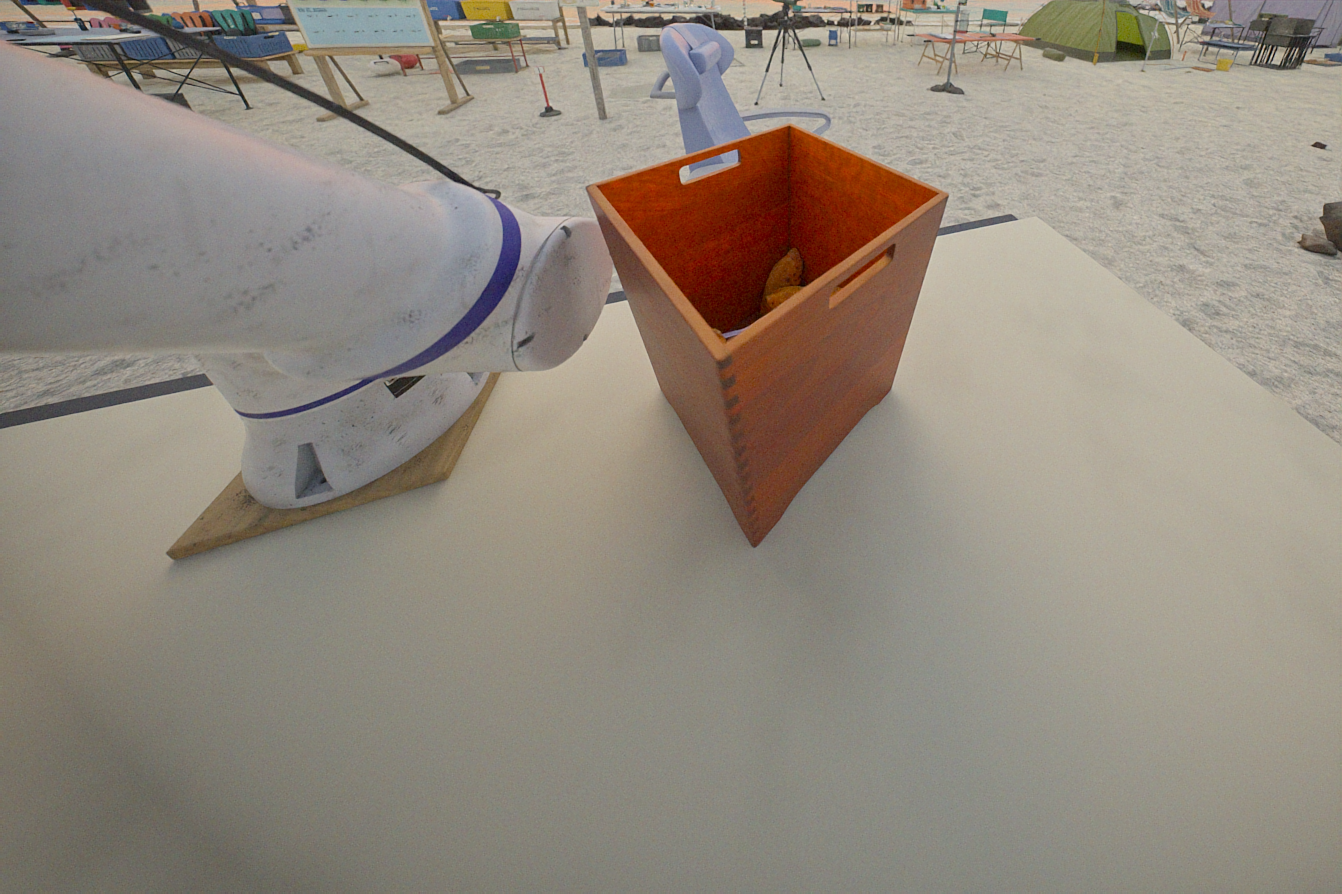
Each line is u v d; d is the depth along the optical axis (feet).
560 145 10.367
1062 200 8.742
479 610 1.157
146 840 0.843
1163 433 1.684
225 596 1.163
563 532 1.321
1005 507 1.428
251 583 1.189
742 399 0.911
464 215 1.088
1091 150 11.382
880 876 0.837
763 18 38.015
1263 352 5.293
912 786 0.931
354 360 0.911
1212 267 6.852
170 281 0.602
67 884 0.801
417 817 0.876
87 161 0.522
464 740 0.964
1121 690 1.069
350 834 0.857
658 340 1.312
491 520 1.342
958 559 1.296
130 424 1.569
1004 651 1.123
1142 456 1.599
